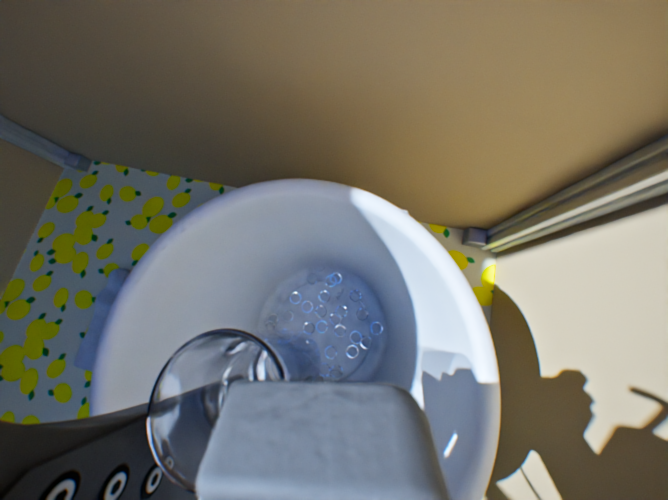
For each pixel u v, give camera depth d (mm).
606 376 234
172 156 455
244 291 380
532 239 371
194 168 487
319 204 236
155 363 242
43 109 393
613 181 240
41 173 543
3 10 226
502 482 336
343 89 226
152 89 286
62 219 552
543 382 303
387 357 412
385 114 243
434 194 373
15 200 512
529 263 371
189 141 386
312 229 299
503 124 223
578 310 276
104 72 277
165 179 554
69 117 399
